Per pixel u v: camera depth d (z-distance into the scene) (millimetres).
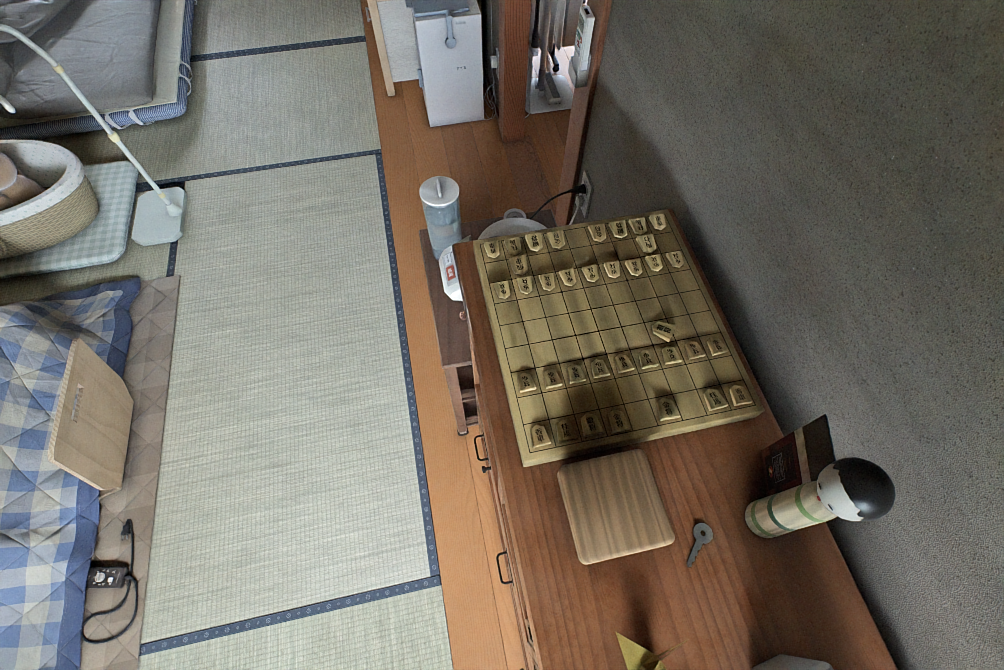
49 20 2649
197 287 2102
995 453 447
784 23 597
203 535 1644
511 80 2228
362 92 2702
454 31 2180
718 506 643
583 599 592
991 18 390
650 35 913
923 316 490
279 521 1666
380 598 1561
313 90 2706
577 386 688
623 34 1019
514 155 2480
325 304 2067
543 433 650
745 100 690
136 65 2526
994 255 418
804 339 661
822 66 554
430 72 2319
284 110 2628
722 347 711
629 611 586
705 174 819
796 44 585
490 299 753
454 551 1627
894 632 599
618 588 598
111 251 2129
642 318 739
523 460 645
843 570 609
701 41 764
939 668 546
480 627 1526
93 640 1496
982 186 418
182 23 2840
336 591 1570
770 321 723
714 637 575
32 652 1458
